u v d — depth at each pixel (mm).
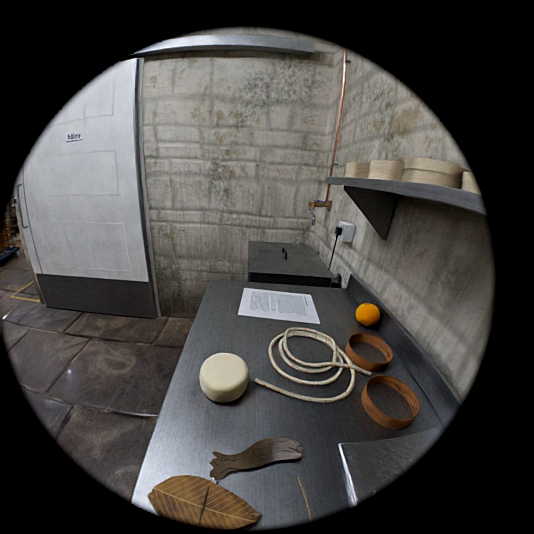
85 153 1478
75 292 2015
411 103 589
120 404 1296
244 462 355
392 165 487
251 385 523
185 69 1307
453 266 480
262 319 769
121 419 1208
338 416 455
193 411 450
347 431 423
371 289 863
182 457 363
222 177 1628
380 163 509
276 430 424
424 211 586
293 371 569
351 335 717
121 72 1233
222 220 1769
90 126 1394
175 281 2028
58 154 1468
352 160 1087
